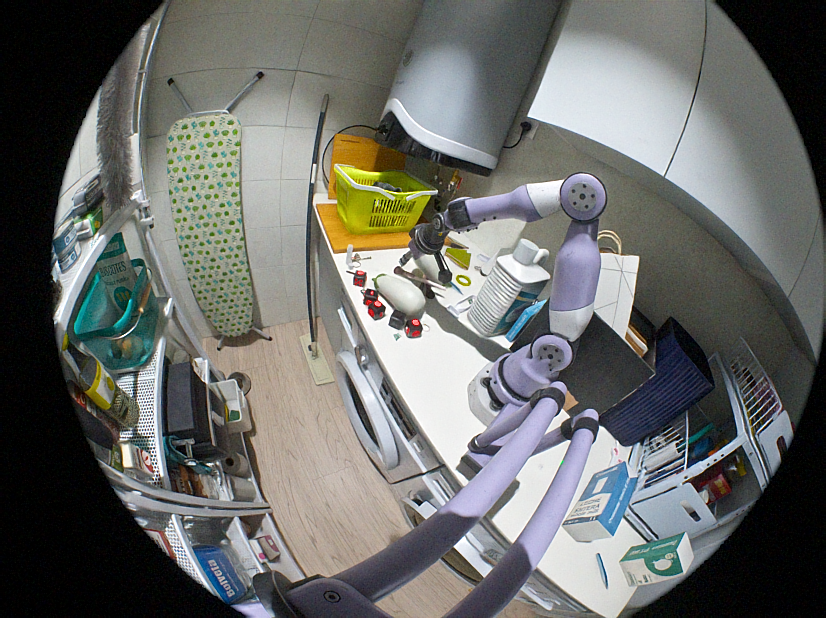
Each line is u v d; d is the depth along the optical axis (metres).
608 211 0.605
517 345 0.572
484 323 0.590
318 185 0.987
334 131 0.861
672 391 0.306
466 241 1.081
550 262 0.804
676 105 0.193
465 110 0.624
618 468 0.270
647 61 0.197
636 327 0.477
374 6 0.515
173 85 0.254
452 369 0.489
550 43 0.564
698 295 0.395
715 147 0.160
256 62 0.451
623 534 0.182
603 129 0.328
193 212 0.571
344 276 0.613
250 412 0.837
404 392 0.409
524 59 0.558
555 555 0.175
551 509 0.073
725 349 0.307
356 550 0.506
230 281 0.831
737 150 0.122
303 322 1.445
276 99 0.612
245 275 0.875
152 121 0.274
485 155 0.782
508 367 0.378
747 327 0.246
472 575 0.336
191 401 0.297
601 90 0.301
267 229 0.950
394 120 0.690
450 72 0.541
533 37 0.498
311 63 0.589
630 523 0.202
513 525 0.233
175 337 0.618
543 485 0.304
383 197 0.720
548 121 0.416
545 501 0.081
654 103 0.228
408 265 0.761
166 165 0.432
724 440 0.165
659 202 0.465
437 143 0.677
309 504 0.619
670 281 0.469
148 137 0.296
